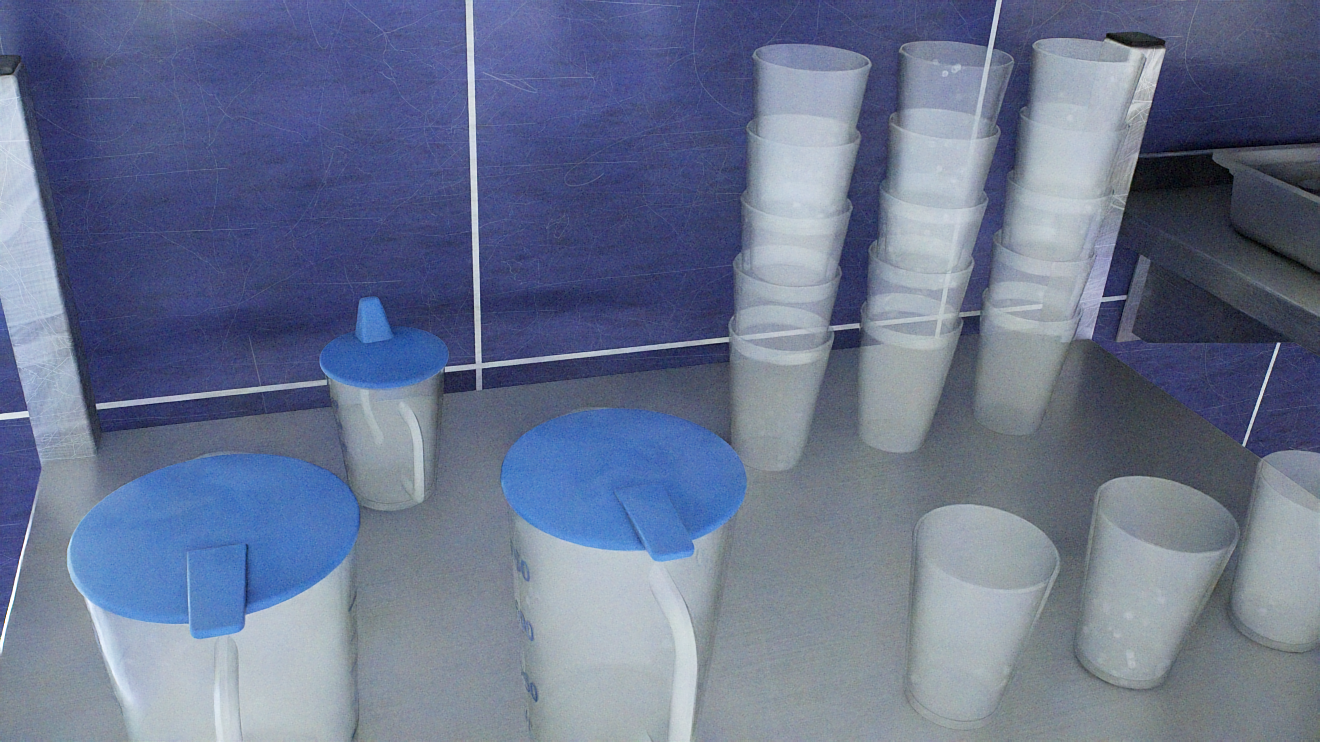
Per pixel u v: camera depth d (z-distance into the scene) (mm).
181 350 886
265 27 798
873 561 717
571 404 868
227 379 909
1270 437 1363
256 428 814
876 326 1094
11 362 849
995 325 1142
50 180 799
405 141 867
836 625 661
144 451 781
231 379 910
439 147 877
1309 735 605
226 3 783
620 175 936
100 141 798
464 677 609
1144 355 1230
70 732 561
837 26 937
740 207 986
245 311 888
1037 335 1020
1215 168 1123
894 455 829
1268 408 1337
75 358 738
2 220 685
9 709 572
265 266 877
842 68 956
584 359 1007
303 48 813
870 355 967
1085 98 1049
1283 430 1365
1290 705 624
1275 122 1136
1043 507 780
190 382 900
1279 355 1300
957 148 1030
